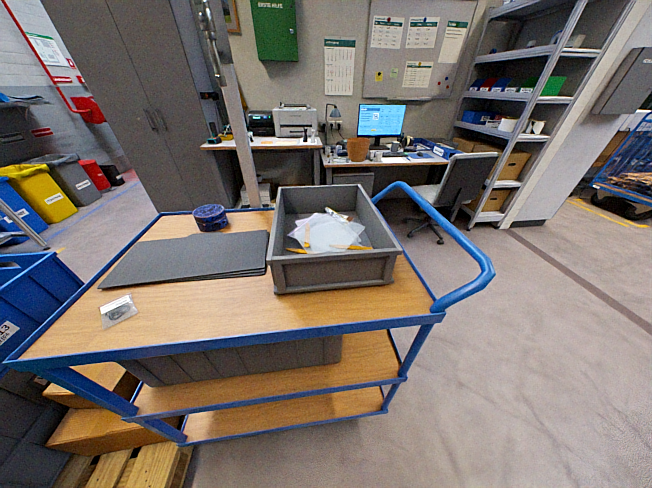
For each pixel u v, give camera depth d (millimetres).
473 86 2288
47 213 2352
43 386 751
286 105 2241
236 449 949
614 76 1623
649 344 1369
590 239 2319
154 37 1530
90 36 1488
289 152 2325
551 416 1061
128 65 1600
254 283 542
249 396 643
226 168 2311
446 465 918
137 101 1733
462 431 1010
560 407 1091
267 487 861
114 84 1654
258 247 642
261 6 1695
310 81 2145
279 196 681
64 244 2118
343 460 926
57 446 709
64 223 2429
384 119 2252
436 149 2225
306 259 446
